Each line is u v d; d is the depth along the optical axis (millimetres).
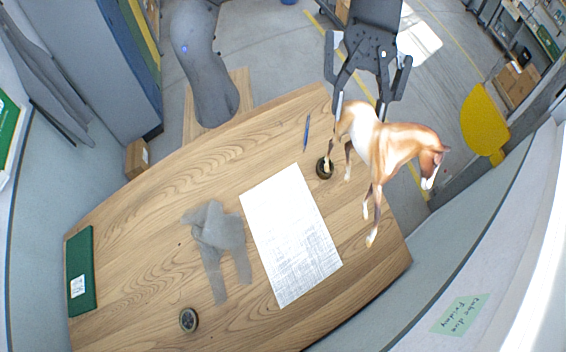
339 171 711
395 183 1522
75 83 847
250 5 2299
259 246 628
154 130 1582
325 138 752
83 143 901
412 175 1548
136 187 684
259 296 583
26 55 381
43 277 445
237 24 2148
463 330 175
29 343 279
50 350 365
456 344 167
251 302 577
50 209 570
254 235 638
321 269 608
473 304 196
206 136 752
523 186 300
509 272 170
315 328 556
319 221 654
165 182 692
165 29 2211
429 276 422
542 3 1253
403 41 2152
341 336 489
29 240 409
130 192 678
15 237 335
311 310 572
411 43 2156
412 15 2434
